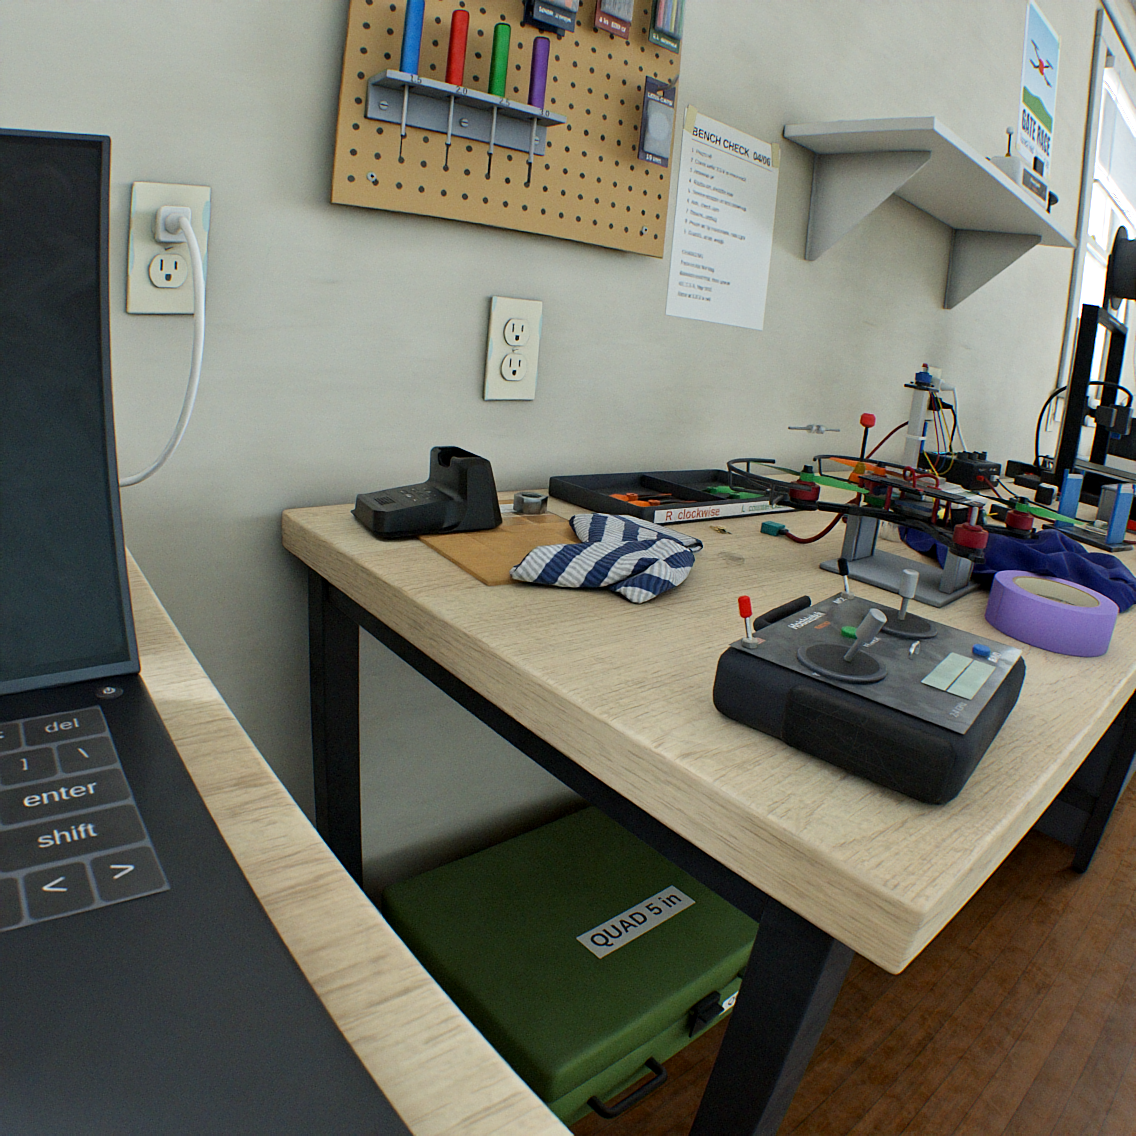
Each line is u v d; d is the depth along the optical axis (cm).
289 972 15.1
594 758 40.0
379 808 92.6
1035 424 206.5
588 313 90.9
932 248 139.7
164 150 56.9
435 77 67.6
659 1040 75.3
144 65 53.2
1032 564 70.8
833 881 28.9
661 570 56.6
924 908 25.9
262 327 67.7
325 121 64.7
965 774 31.5
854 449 138.6
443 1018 15.7
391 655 87.5
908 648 40.4
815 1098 91.9
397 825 95.1
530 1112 13.5
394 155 67.9
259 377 69.0
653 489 96.0
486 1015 70.8
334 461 76.4
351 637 75.4
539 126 75.6
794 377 120.5
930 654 39.8
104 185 26.1
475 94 66.7
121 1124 10.8
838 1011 108.0
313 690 77.5
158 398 63.6
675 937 83.0
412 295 76.2
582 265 88.3
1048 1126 84.0
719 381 109.2
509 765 104.6
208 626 72.6
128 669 27.0
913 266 136.3
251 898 17.1
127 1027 12.8
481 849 106.1
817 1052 100.1
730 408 112.4
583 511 82.9
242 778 23.8
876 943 27.4
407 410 79.9
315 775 80.8
